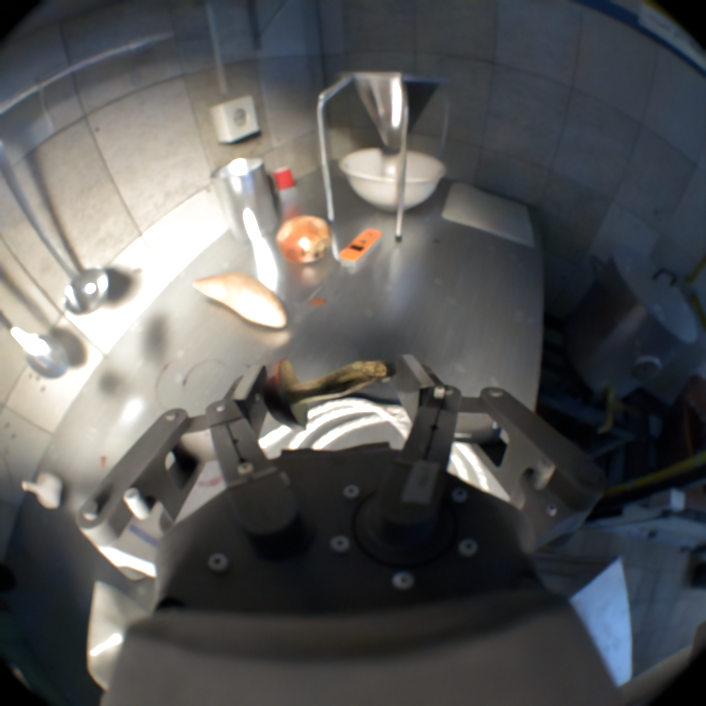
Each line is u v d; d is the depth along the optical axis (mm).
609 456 762
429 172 548
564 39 196
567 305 771
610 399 489
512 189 605
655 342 343
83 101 154
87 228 280
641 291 350
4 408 197
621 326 415
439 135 588
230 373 355
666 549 537
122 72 173
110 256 342
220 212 529
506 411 81
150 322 421
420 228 519
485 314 388
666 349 329
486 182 633
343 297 419
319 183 671
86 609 143
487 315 387
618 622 127
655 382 691
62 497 238
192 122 350
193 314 422
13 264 177
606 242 533
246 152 504
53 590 139
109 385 351
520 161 529
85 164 223
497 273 439
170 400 335
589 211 508
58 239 238
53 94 102
